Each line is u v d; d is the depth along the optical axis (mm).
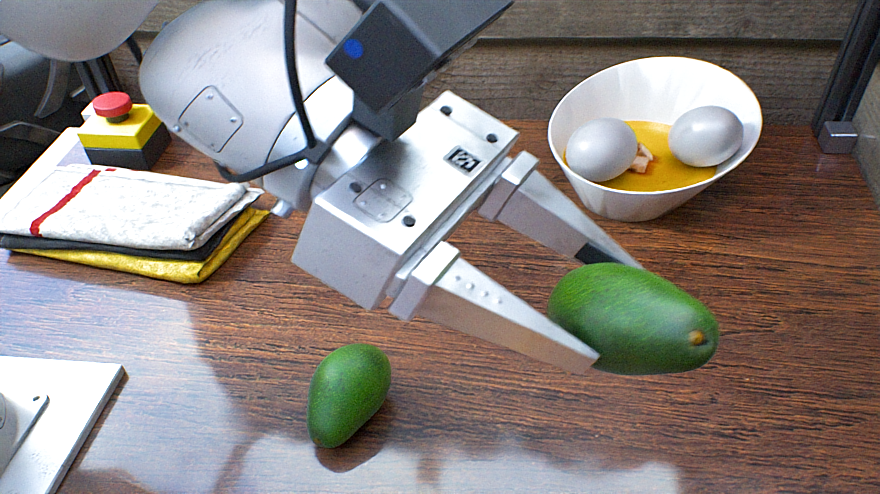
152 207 747
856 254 702
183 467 559
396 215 320
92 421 588
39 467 553
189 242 688
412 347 637
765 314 649
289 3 290
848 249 708
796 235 726
